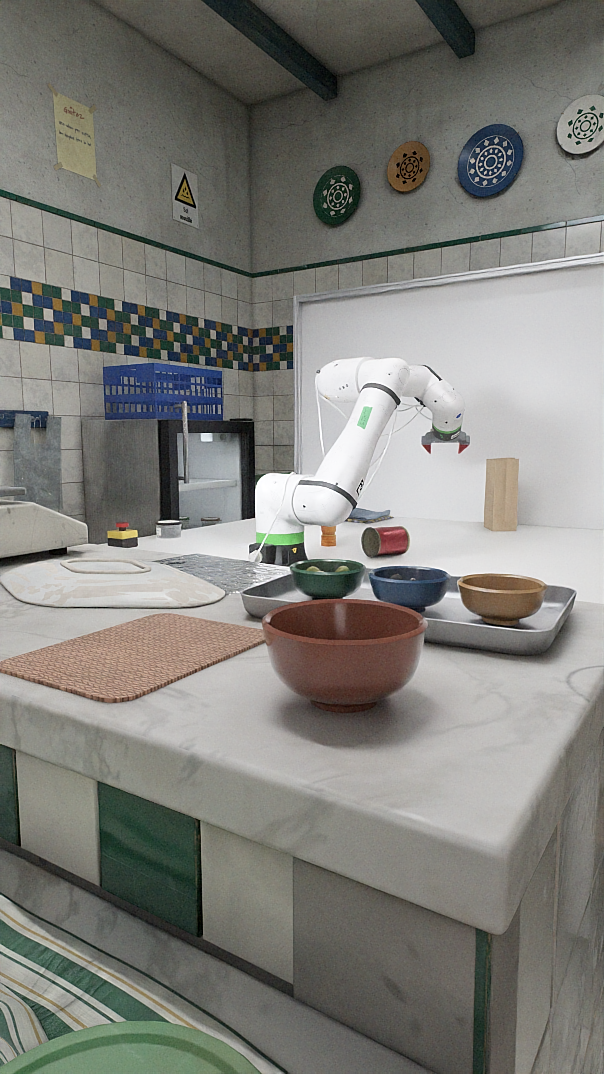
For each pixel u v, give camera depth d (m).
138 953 0.377
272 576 0.794
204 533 2.535
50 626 0.588
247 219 4.052
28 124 2.817
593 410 2.547
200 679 0.457
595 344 2.517
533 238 3.241
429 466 2.917
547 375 2.619
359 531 2.568
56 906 0.415
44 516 0.900
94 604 0.649
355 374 1.891
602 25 3.000
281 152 3.918
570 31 3.068
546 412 2.637
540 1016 0.395
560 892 0.421
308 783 0.321
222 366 3.944
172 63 3.466
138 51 3.277
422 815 0.292
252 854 0.357
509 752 0.350
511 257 3.304
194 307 3.711
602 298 2.488
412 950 0.310
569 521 2.638
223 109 3.810
